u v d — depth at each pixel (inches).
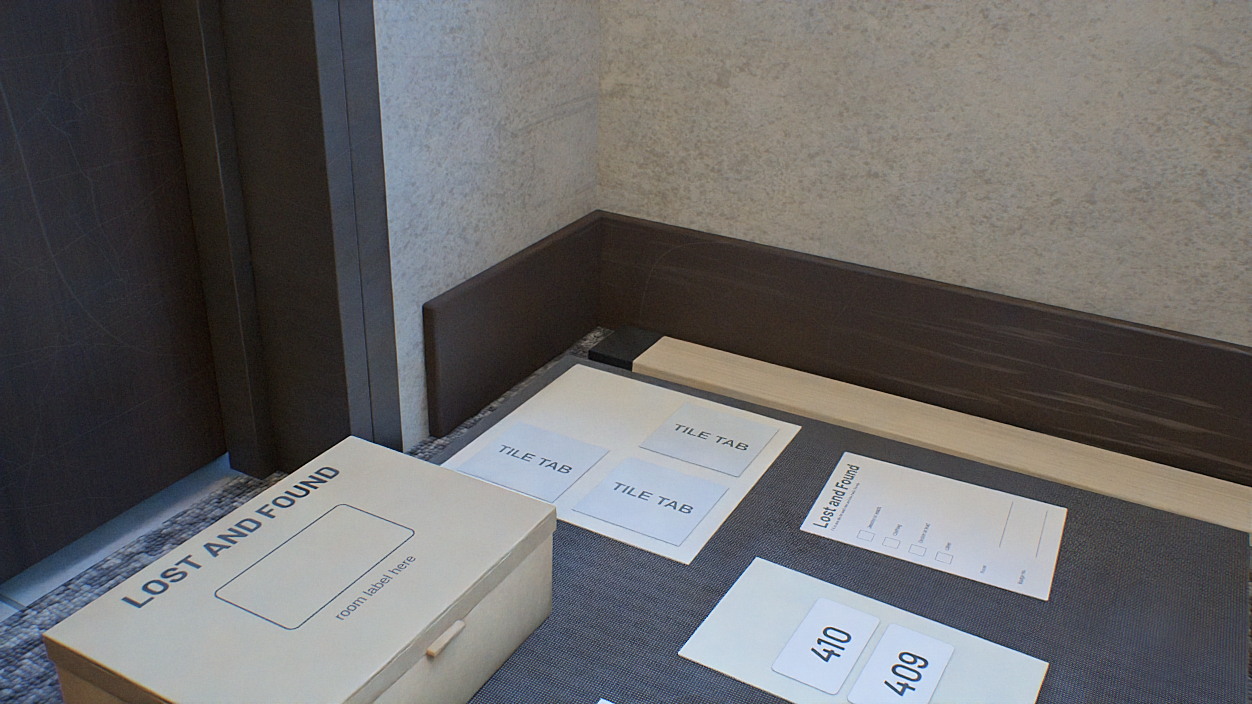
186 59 24.65
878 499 28.48
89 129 23.73
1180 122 27.81
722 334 36.16
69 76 23.02
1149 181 28.67
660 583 25.16
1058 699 22.23
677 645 23.32
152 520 28.39
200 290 27.51
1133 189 28.93
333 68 24.09
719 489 28.59
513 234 33.05
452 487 23.45
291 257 26.30
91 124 23.74
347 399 27.27
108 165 24.35
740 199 34.53
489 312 32.02
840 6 30.79
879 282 32.83
